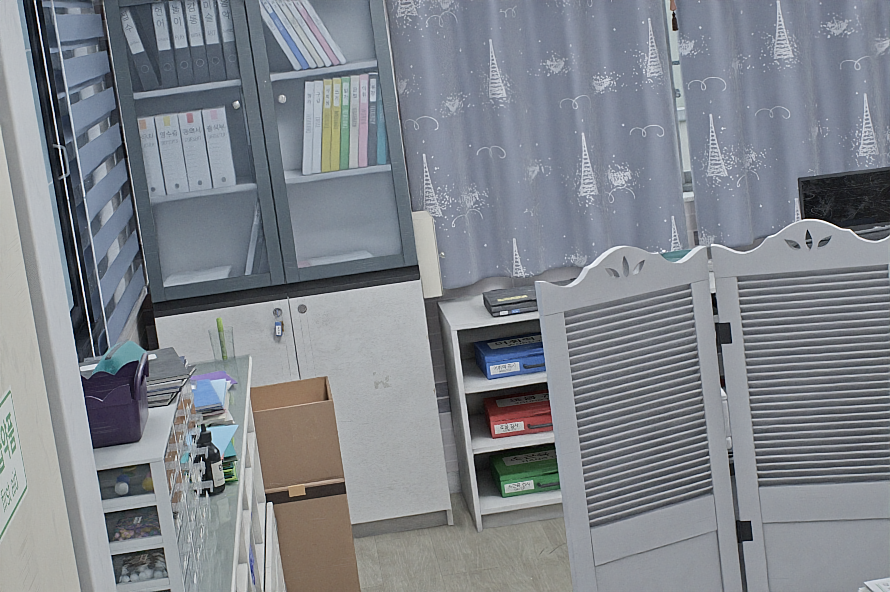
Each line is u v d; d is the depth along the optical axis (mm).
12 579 1342
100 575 1734
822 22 6335
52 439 1625
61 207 5298
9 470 1390
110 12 5731
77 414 1736
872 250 3648
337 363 5984
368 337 5980
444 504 6097
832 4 6284
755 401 3788
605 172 6333
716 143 6269
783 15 6207
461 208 6232
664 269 3694
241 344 5942
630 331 3682
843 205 6168
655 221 6292
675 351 3734
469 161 6297
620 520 3713
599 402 3664
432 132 6153
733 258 3728
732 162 6265
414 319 5985
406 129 6235
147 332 6298
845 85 6309
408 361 6006
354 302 5956
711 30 6193
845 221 6177
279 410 5235
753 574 3854
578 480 3650
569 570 5509
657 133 6224
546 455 6260
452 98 6205
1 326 1450
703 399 3771
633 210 6361
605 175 6333
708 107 6262
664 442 3750
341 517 5295
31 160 1676
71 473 1672
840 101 6349
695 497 3803
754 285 3736
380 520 6127
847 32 6254
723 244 6332
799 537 3817
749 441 3797
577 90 6169
